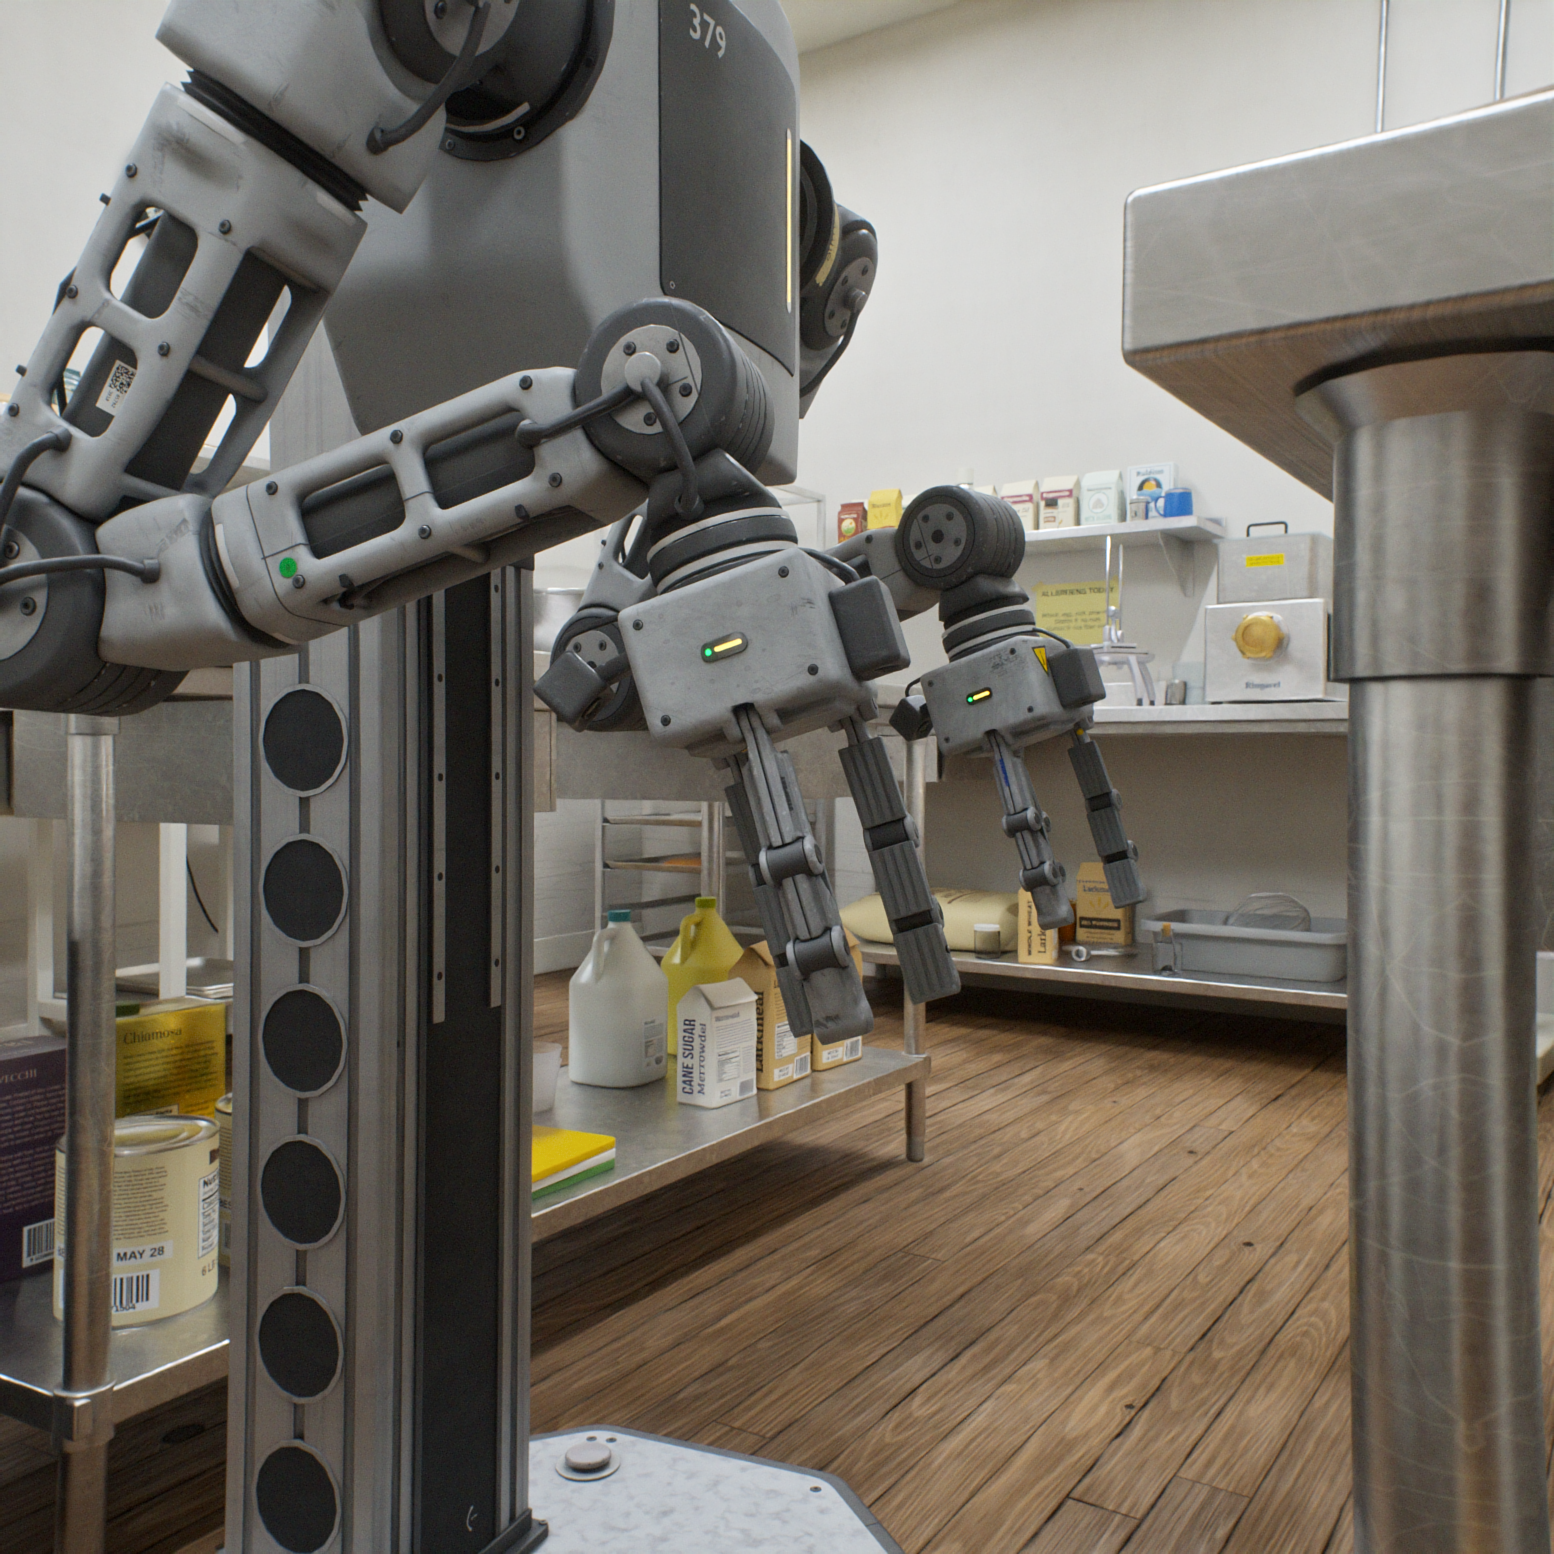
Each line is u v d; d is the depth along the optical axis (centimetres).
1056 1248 233.4
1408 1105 34.0
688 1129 226.5
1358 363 33.4
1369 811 34.8
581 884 538.3
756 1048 253.0
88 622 63.4
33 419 64.2
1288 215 31.4
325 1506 85.6
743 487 57.1
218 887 407.5
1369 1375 35.1
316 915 85.6
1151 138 456.8
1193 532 432.7
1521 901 33.7
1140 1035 408.9
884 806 61.5
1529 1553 33.9
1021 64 479.8
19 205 360.6
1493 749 33.4
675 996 279.8
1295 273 31.3
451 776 89.6
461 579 65.7
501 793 93.9
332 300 76.6
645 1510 102.2
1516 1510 33.7
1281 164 31.5
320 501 62.9
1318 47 430.3
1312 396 35.1
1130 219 33.3
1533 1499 33.9
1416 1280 34.0
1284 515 435.9
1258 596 398.7
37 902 351.1
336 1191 85.1
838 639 56.6
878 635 56.8
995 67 484.8
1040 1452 166.4
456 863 90.2
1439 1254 33.7
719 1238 237.0
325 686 85.1
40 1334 150.4
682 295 76.0
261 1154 87.4
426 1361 88.3
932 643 499.1
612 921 260.0
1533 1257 34.2
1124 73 461.3
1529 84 401.9
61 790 173.5
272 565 62.0
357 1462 84.7
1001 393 484.4
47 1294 161.2
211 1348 146.2
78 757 135.0
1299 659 392.2
